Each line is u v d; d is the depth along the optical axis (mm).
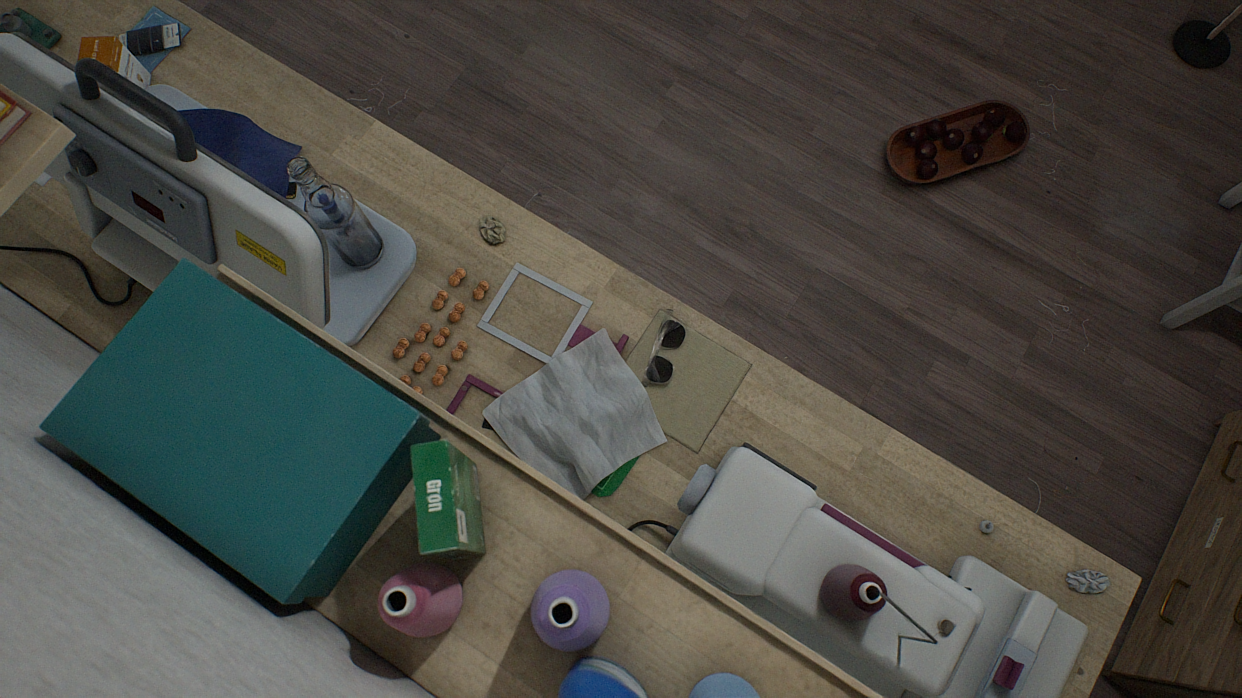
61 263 1459
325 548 642
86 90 1124
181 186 1118
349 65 2615
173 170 1120
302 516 645
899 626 996
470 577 729
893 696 1181
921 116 2559
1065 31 2645
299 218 1099
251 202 1092
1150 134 2540
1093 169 2507
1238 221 2458
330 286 1366
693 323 1425
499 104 2574
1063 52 2623
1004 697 1153
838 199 2481
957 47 2629
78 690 357
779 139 2538
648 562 732
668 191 2489
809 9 2670
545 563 732
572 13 2668
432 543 615
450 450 641
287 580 632
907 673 984
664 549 1319
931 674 981
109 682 380
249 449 660
